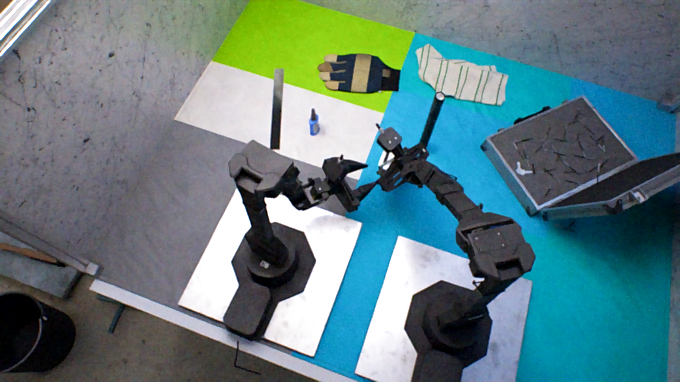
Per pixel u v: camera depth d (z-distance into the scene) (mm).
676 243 1180
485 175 1277
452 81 1399
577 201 1076
